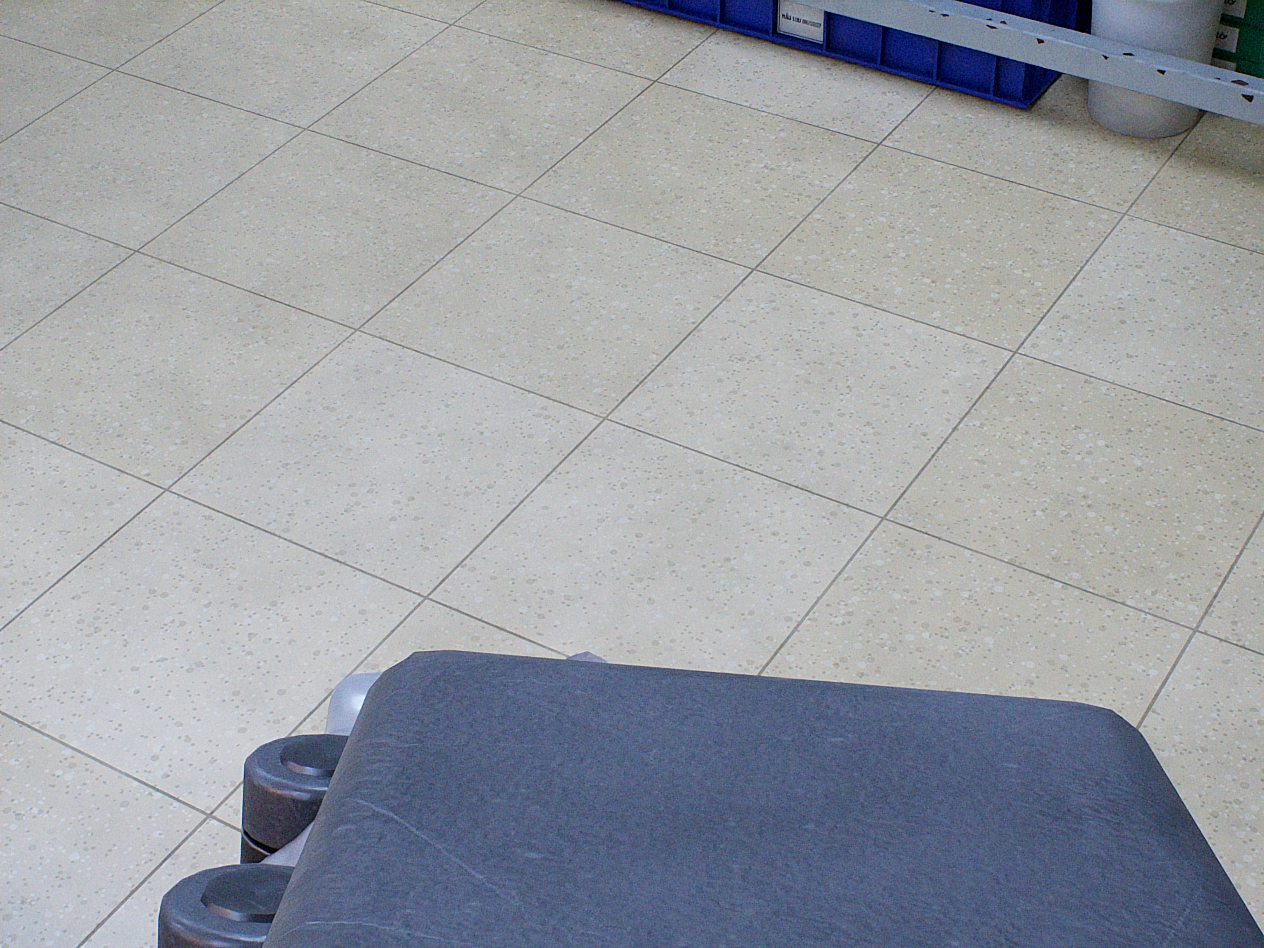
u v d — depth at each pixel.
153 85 2.681
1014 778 0.079
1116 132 2.553
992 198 2.446
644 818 0.072
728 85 2.652
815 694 0.086
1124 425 2.126
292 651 1.902
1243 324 2.252
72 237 2.419
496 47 2.737
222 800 1.769
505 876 0.067
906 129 2.565
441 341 2.253
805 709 0.085
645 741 0.080
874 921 0.066
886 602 1.937
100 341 2.265
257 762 0.166
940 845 0.072
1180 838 0.075
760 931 0.065
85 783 1.785
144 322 2.290
